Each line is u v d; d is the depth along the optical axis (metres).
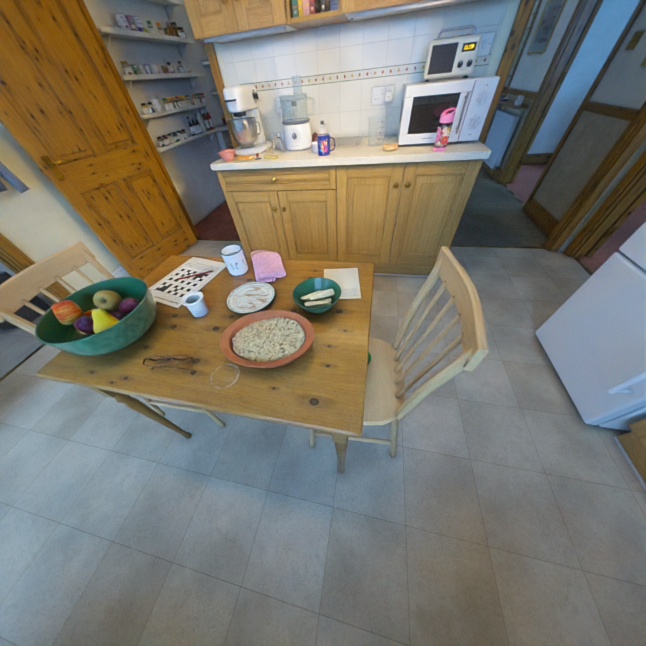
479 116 1.275
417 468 1.057
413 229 1.656
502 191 3.088
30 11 1.375
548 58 2.530
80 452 1.231
